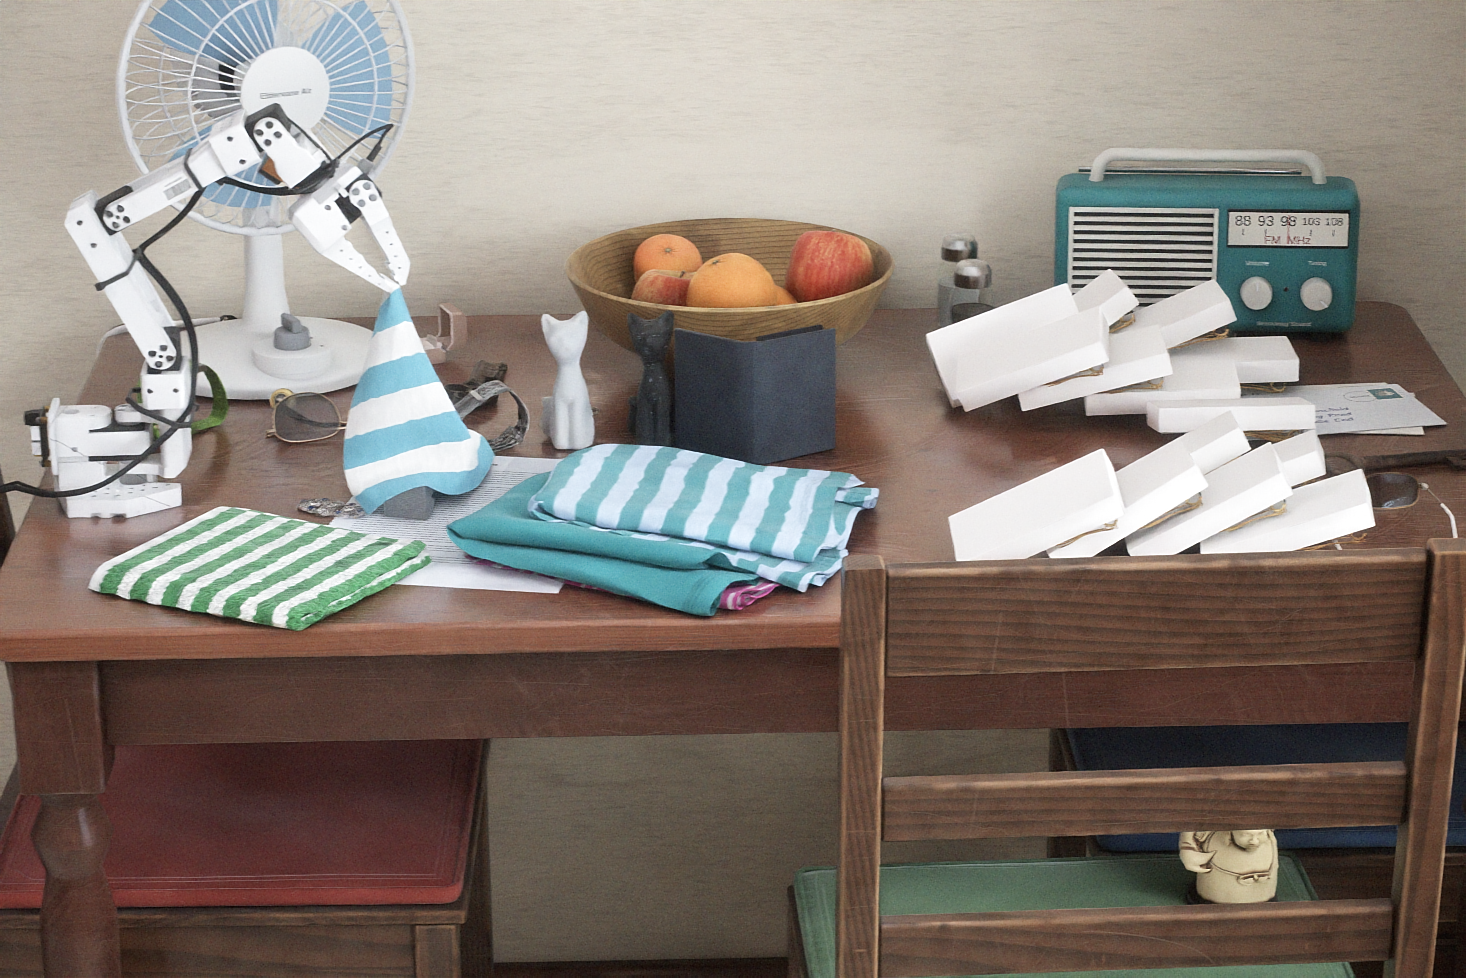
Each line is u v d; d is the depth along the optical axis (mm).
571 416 3053
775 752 3606
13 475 3493
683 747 3602
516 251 3430
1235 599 2422
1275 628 2434
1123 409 3089
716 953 3678
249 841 3027
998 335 3151
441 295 3443
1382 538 2844
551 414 3071
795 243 3233
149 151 3390
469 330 3378
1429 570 2423
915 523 2886
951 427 3105
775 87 3383
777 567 2772
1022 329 3151
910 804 2480
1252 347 3186
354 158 3245
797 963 2975
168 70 3164
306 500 2933
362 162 2881
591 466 2898
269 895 2955
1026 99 3392
